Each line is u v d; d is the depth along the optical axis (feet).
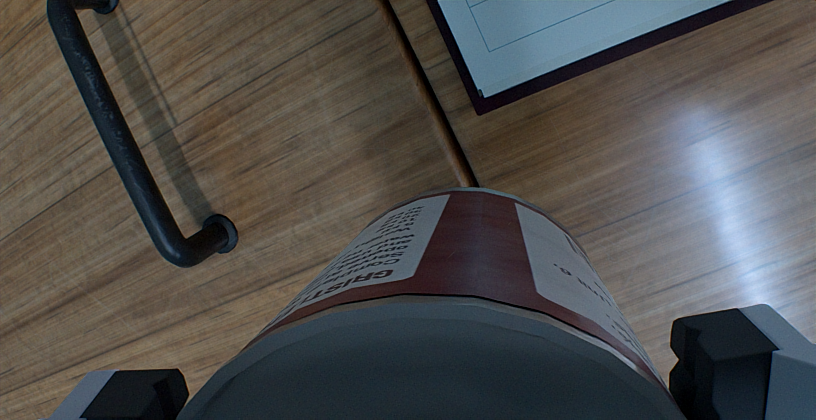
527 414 0.255
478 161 0.877
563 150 0.844
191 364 1.100
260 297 1.023
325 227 0.961
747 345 0.281
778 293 0.817
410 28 0.851
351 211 0.943
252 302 1.030
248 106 0.940
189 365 1.102
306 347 0.261
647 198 0.832
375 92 0.887
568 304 0.284
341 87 0.897
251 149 0.957
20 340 1.213
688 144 0.800
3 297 1.193
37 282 1.153
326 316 0.245
